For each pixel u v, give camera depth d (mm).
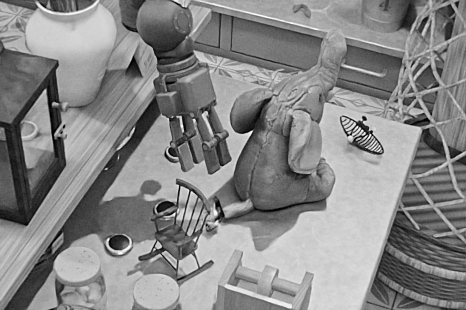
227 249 1426
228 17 2932
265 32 2916
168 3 1305
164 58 1387
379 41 2788
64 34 1302
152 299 1196
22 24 3155
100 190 1512
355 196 1529
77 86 1373
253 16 2877
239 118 1420
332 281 1385
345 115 1690
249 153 1439
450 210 2241
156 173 1549
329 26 2837
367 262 1418
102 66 1369
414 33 2136
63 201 1267
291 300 1330
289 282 1292
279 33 2898
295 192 1450
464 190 2298
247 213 1487
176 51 1330
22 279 1178
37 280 1359
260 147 1428
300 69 2965
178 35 1312
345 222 1482
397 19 2793
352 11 2910
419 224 2179
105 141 1367
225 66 3017
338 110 1701
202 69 1357
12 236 1213
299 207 1503
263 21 2875
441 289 2222
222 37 2995
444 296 2237
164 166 1563
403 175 1573
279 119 1401
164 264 1396
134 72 1499
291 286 1287
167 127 1641
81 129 1385
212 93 1371
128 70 1503
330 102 2897
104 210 1477
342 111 1699
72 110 1418
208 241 1437
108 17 1351
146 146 1600
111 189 1515
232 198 1512
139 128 1636
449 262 2172
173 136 1410
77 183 1296
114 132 1383
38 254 1207
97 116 1410
